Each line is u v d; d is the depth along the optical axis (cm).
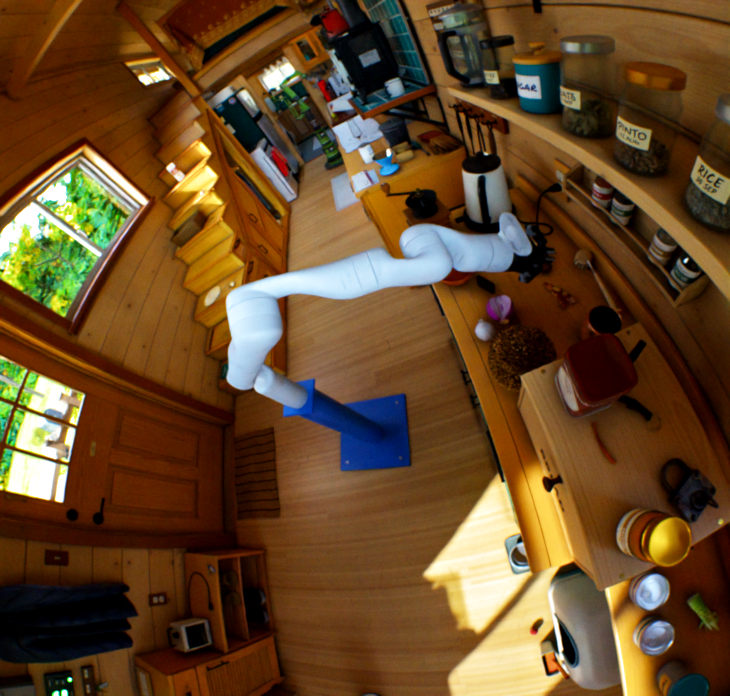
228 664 85.1
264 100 447.6
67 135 113.8
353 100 138.5
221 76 190.9
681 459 25.6
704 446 24.2
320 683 99.5
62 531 73.8
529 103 33.9
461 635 93.8
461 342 70.9
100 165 148.9
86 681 41.4
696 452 24.7
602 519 28.3
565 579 79.6
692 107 16.7
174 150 210.7
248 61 236.0
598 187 42.7
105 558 86.9
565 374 34.6
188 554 126.7
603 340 30.8
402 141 133.7
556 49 32.7
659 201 19.7
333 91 312.0
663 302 42.1
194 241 206.1
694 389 36.2
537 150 64.5
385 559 128.0
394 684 89.2
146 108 199.1
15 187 80.6
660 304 43.2
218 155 218.4
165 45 217.2
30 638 31.9
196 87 188.7
